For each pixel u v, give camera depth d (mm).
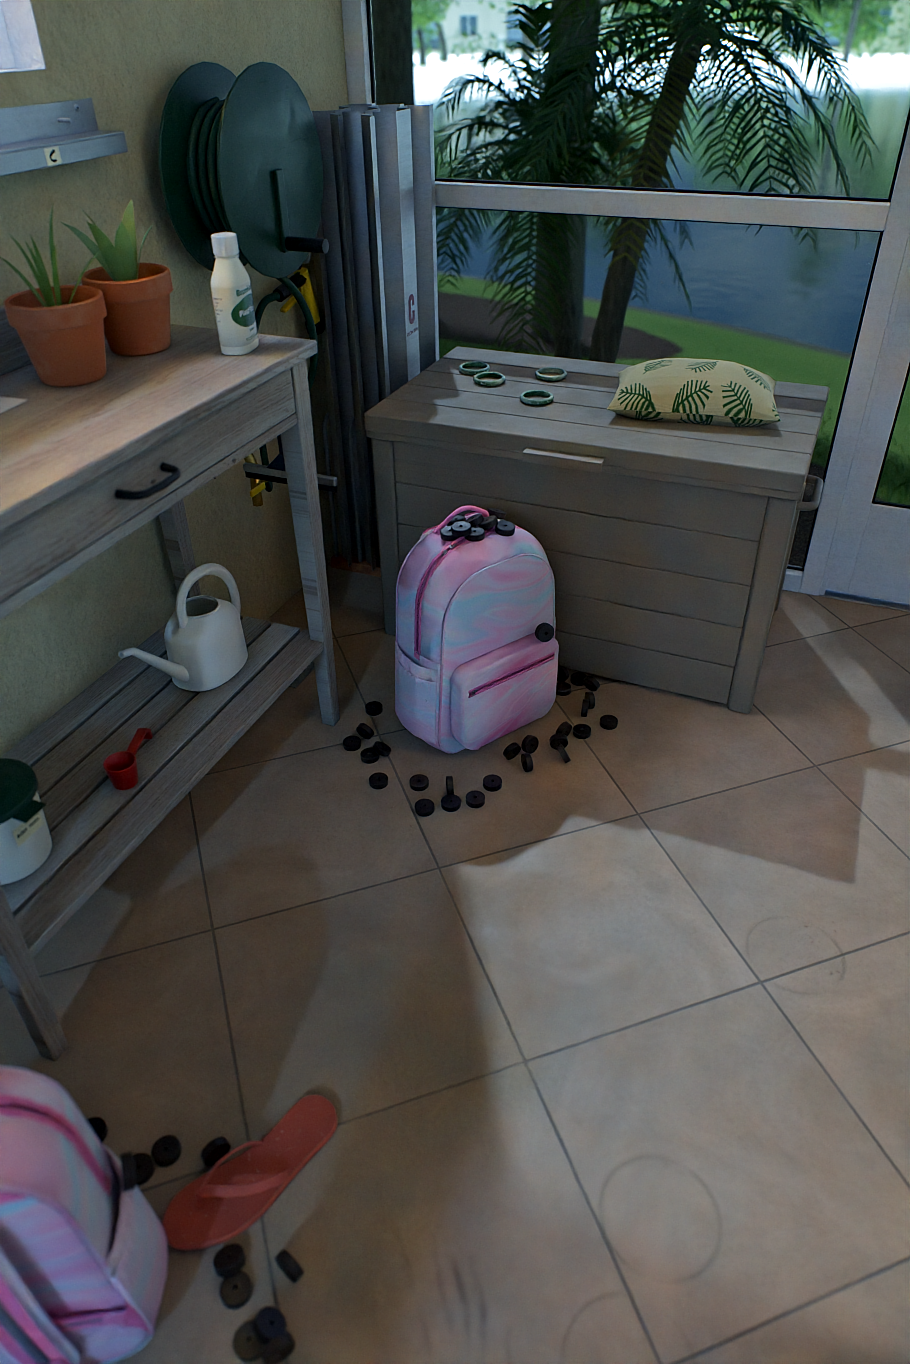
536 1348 1061
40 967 1497
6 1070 927
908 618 2303
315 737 1961
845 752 1896
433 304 2302
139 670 1787
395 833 1728
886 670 2126
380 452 1994
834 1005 1418
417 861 1671
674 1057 1352
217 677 1725
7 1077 905
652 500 1818
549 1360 1052
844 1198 1189
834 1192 1196
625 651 2037
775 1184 1205
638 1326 1078
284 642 1859
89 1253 916
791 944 1511
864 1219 1168
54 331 1309
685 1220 1171
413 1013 1418
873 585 2342
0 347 1403
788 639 2235
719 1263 1130
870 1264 1127
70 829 1440
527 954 1503
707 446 1770
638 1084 1319
